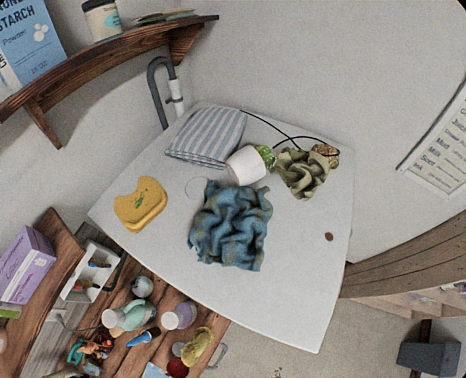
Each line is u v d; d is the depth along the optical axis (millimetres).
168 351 509
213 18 404
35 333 180
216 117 604
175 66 606
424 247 623
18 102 127
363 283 1070
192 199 462
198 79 720
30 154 268
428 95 302
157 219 430
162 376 442
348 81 442
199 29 428
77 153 403
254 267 332
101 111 423
